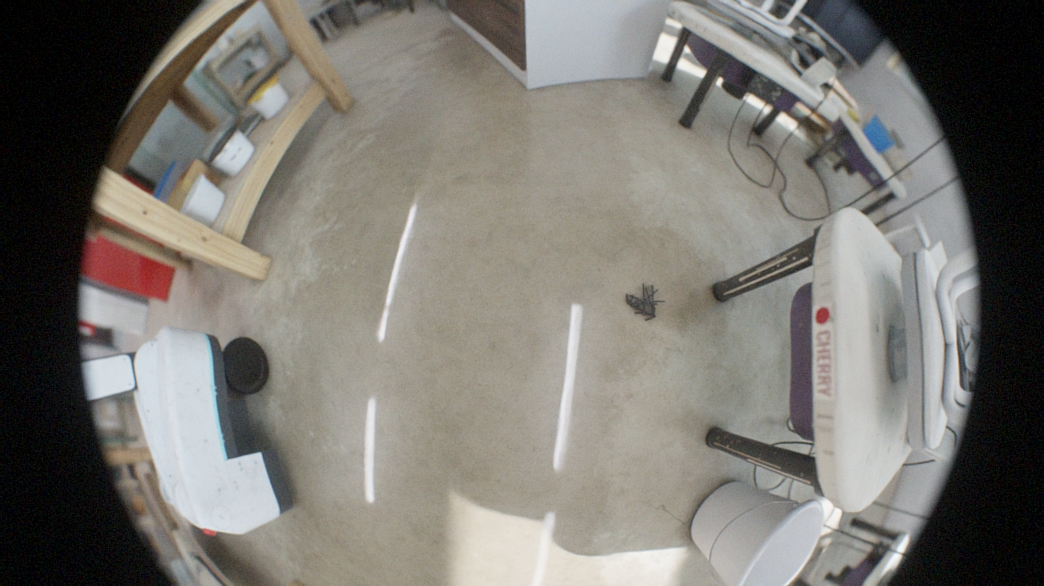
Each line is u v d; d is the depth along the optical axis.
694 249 0.618
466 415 0.543
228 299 0.617
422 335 0.581
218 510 0.185
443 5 1.166
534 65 0.661
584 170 0.670
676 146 0.700
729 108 0.783
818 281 0.200
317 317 0.594
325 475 0.500
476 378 0.560
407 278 0.610
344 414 0.540
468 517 0.489
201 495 0.161
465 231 0.633
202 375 0.293
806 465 0.213
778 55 0.348
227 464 0.279
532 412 0.543
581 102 0.743
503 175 0.669
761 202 0.660
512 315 0.588
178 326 0.599
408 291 0.603
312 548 0.432
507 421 0.540
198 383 0.275
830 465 0.138
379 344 0.577
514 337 0.578
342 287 0.610
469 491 0.504
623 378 0.555
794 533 0.256
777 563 0.235
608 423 0.535
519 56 0.621
